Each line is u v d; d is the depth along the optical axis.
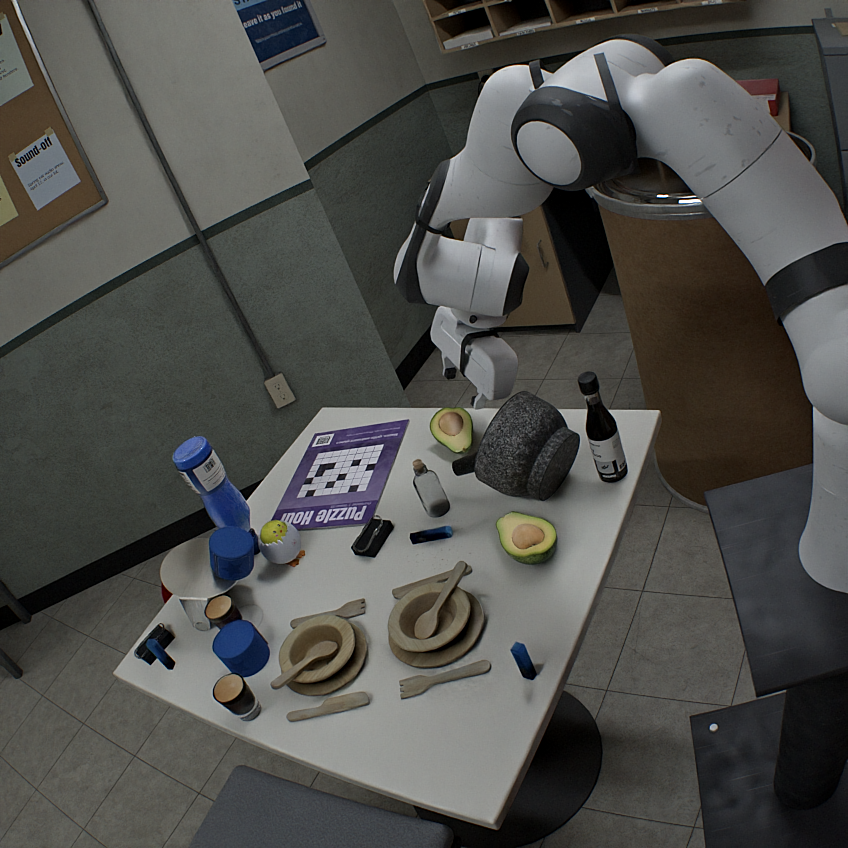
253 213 2.176
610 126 0.567
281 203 2.187
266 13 2.210
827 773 1.024
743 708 1.386
